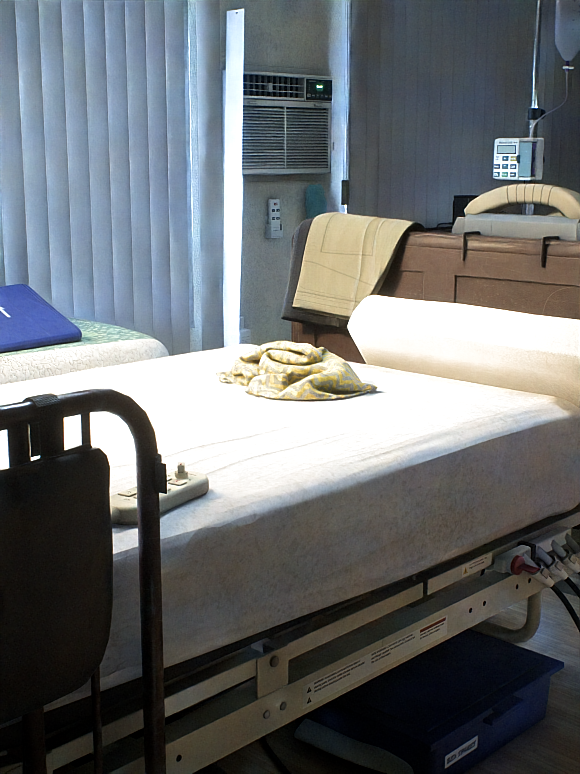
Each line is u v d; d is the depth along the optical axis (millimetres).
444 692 2063
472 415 1873
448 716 1976
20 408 1082
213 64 3698
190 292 3861
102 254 3503
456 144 4662
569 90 5189
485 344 2040
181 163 3666
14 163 3240
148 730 1277
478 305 2345
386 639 1668
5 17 3153
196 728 1403
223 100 3829
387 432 1755
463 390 2072
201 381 2142
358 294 2502
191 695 1389
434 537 1683
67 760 1259
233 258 3878
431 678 2118
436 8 4445
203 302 3838
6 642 1046
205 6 3645
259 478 1519
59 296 3418
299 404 1948
